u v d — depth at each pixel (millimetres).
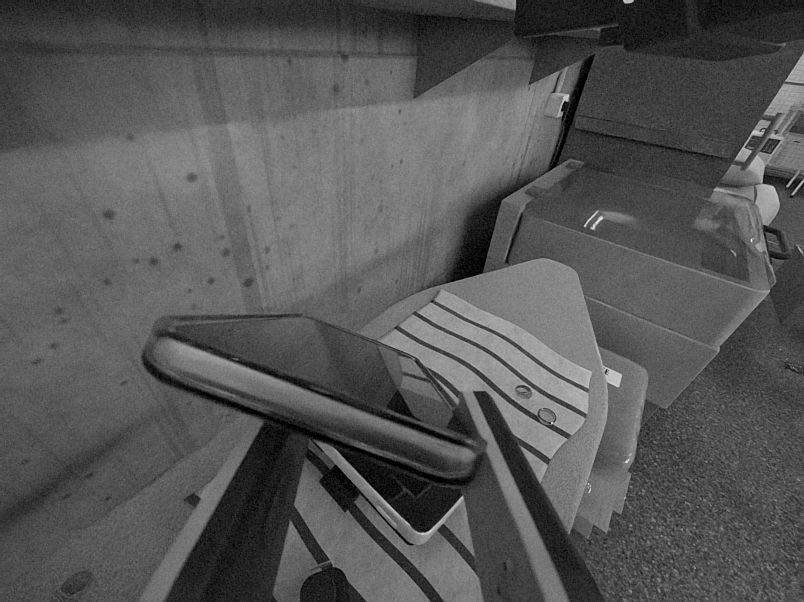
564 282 741
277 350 84
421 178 847
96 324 420
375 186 722
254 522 57
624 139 1446
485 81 889
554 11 157
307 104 517
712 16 118
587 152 1547
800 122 7754
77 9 302
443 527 353
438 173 900
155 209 417
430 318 611
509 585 57
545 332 607
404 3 397
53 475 456
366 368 107
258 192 516
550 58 1032
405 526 284
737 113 1219
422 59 650
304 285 681
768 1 107
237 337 81
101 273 401
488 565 68
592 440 446
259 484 62
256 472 63
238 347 73
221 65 407
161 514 344
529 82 1092
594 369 546
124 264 416
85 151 346
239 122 451
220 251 508
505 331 599
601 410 485
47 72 304
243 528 54
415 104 711
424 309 630
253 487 61
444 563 329
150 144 385
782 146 4623
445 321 608
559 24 157
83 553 315
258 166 498
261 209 532
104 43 324
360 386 80
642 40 131
